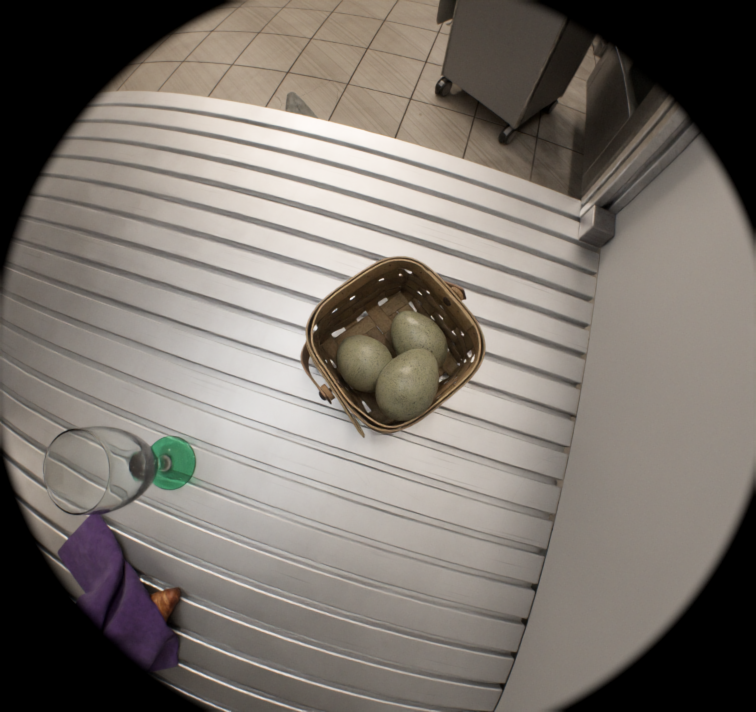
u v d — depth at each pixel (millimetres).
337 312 387
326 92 1417
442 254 451
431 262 448
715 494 199
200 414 388
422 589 360
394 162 481
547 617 327
